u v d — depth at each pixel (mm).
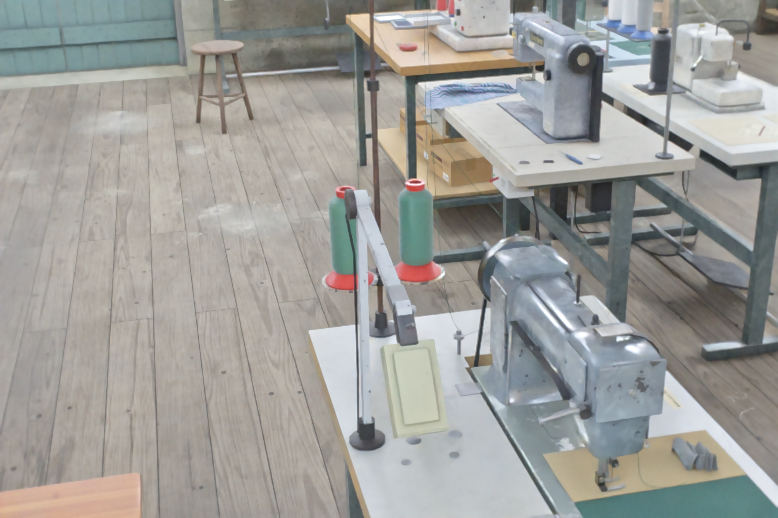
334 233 1884
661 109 3696
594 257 3501
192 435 3213
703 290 4073
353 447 1668
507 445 1664
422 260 1929
